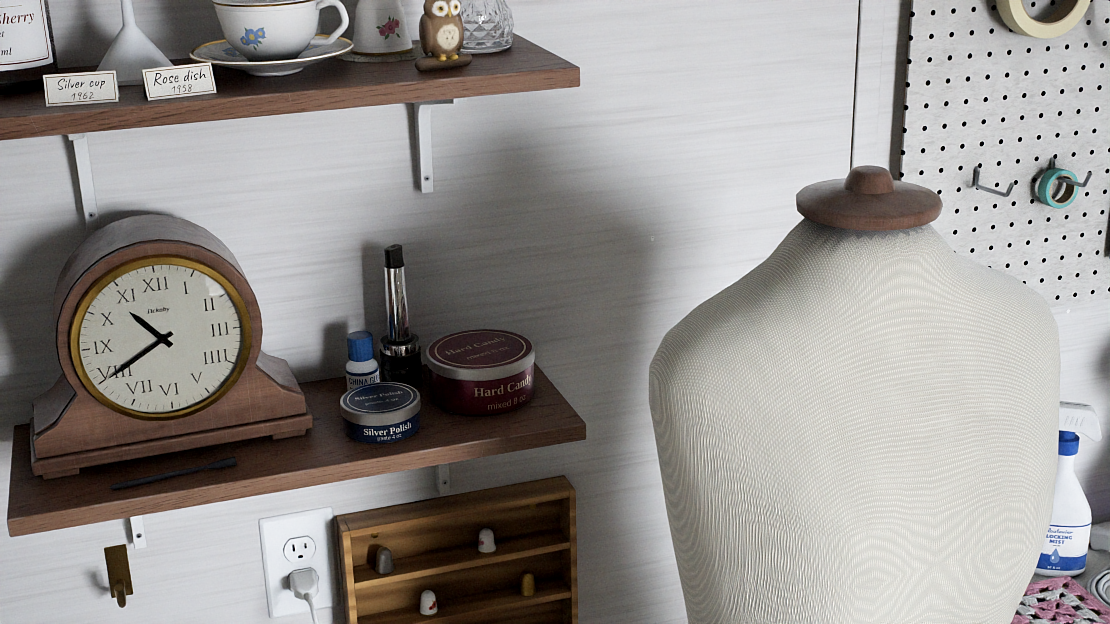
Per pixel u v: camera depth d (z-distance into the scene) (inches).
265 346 55.04
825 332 40.09
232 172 52.32
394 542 59.67
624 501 62.93
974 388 41.13
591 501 62.37
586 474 61.80
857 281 40.19
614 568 63.99
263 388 50.19
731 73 57.53
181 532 56.54
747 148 58.93
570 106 55.75
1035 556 42.21
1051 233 64.53
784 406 39.77
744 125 58.52
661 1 55.50
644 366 60.90
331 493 58.11
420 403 51.49
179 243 47.45
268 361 52.55
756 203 59.96
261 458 49.68
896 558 40.05
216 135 51.68
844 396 39.98
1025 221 63.82
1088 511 66.00
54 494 47.50
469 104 54.39
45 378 52.67
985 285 42.23
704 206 59.20
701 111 57.67
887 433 40.12
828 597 39.93
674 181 58.35
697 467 40.72
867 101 59.81
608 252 58.48
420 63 46.66
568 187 56.90
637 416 61.64
